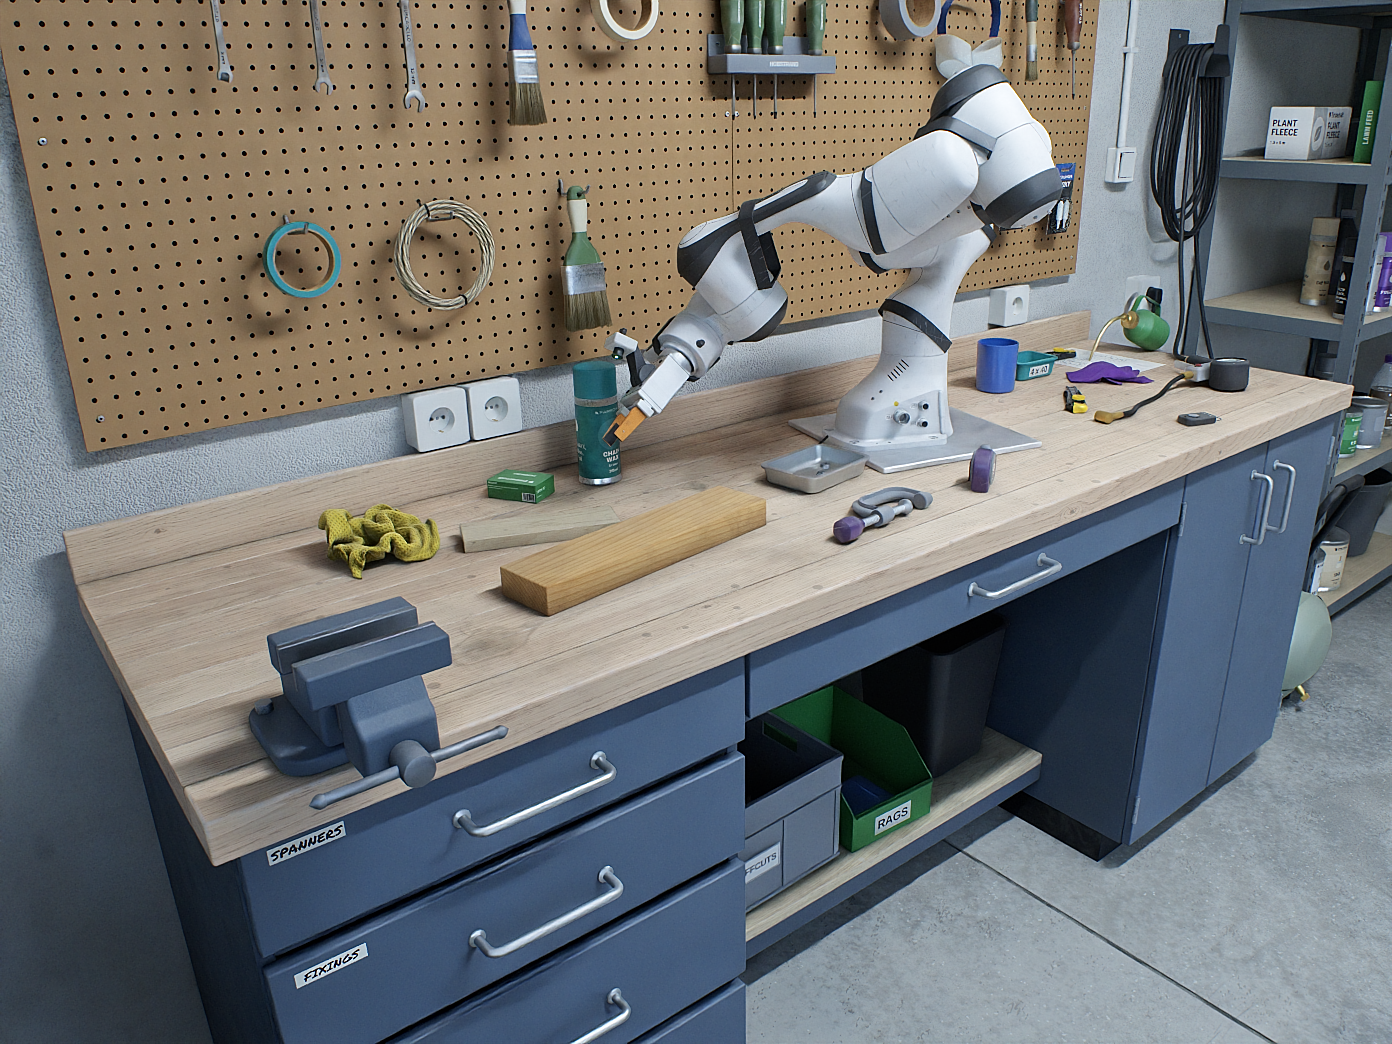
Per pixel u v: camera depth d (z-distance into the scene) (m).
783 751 1.934
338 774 0.926
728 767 1.262
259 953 0.963
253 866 0.915
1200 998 1.792
